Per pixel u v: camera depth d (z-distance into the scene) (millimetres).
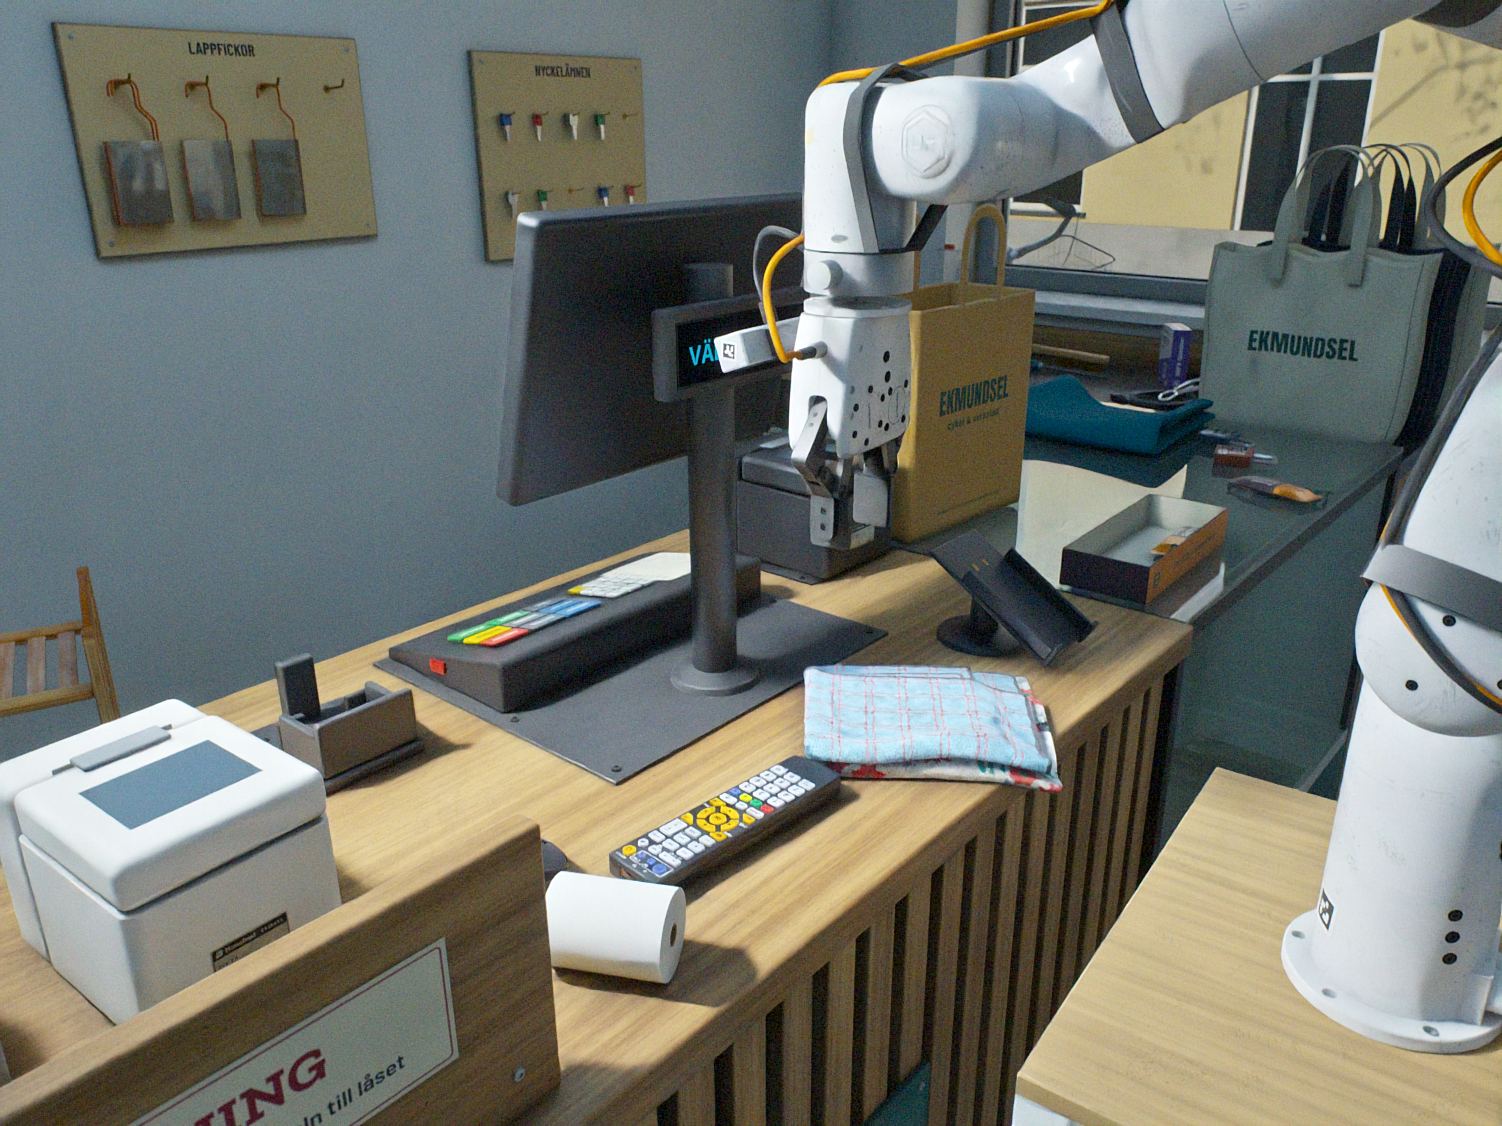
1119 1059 675
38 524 1878
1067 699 1111
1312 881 832
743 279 1093
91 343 1877
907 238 778
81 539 1933
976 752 958
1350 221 2239
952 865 964
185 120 1895
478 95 2297
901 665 1150
